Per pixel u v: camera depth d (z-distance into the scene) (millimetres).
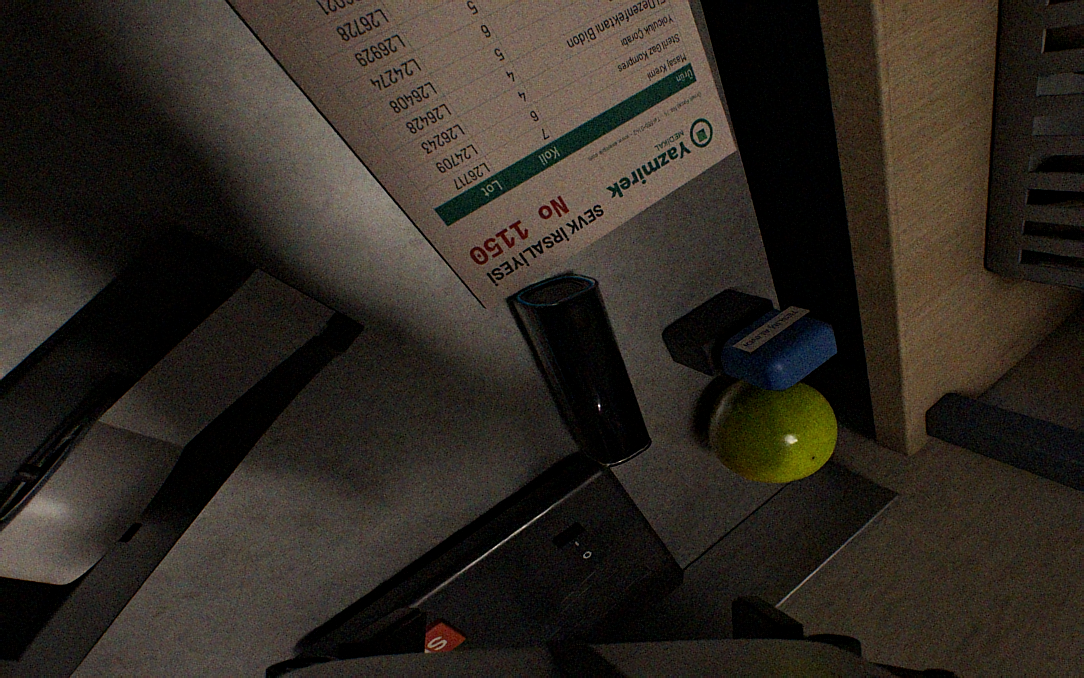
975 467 400
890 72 235
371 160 179
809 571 360
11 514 127
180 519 158
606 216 236
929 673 108
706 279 290
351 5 161
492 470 264
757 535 395
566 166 217
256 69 159
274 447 204
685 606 368
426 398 230
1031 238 316
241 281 124
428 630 246
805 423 285
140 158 153
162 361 132
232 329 131
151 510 153
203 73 153
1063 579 321
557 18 193
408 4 168
